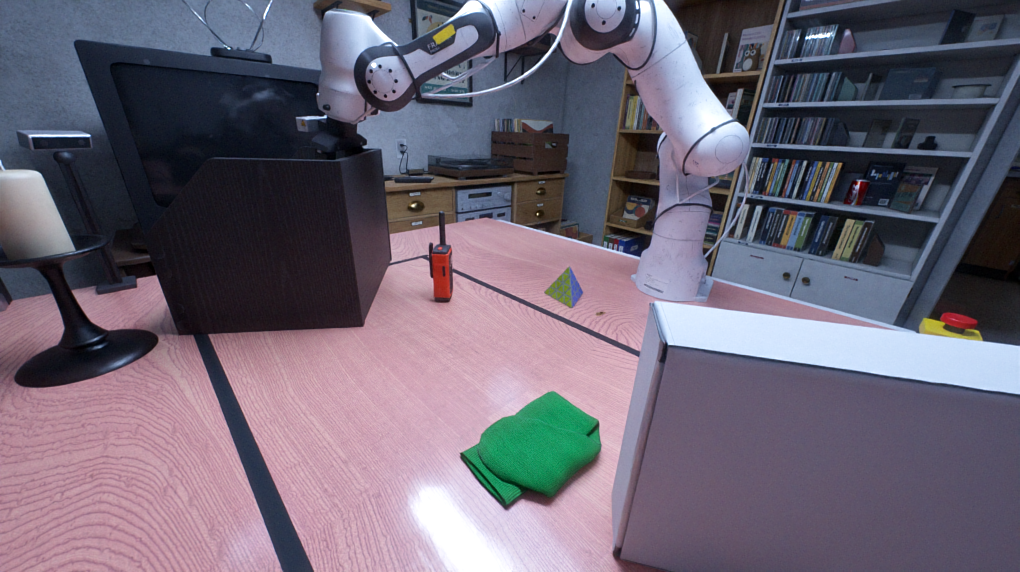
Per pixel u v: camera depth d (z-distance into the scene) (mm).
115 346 564
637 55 677
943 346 242
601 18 592
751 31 1952
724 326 257
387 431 448
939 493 231
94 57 992
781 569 283
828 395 223
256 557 313
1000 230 3101
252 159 544
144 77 1072
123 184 1486
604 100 2790
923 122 1650
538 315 746
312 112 1382
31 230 471
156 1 1398
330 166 565
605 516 358
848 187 1808
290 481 381
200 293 608
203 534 329
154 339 605
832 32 1618
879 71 1711
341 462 405
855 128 1814
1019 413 203
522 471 381
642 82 704
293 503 359
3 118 1249
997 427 208
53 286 513
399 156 2230
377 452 419
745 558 287
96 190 1442
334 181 574
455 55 620
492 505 364
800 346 236
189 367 550
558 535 339
